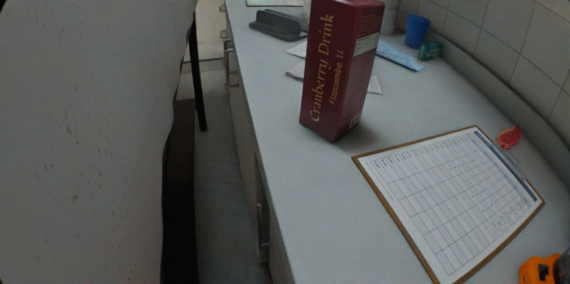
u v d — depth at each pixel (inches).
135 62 11.35
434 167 14.75
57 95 4.70
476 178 14.21
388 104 19.69
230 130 72.12
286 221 11.99
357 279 10.01
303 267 10.37
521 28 17.55
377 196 13.27
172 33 20.30
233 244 48.30
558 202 12.75
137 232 9.24
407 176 14.13
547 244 10.35
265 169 14.26
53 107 4.53
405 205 12.67
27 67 3.39
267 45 26.38
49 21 3.94
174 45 21.22
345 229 11.80
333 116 14.92
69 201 4.95
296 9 38.16
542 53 15.86
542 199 12.90
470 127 18.33
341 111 14.49
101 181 6.92
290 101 18.99
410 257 10.71
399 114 18.83
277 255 30.50
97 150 6.83
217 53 93.93
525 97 19.07
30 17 3.19
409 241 11.21
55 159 4.54
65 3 4.44
